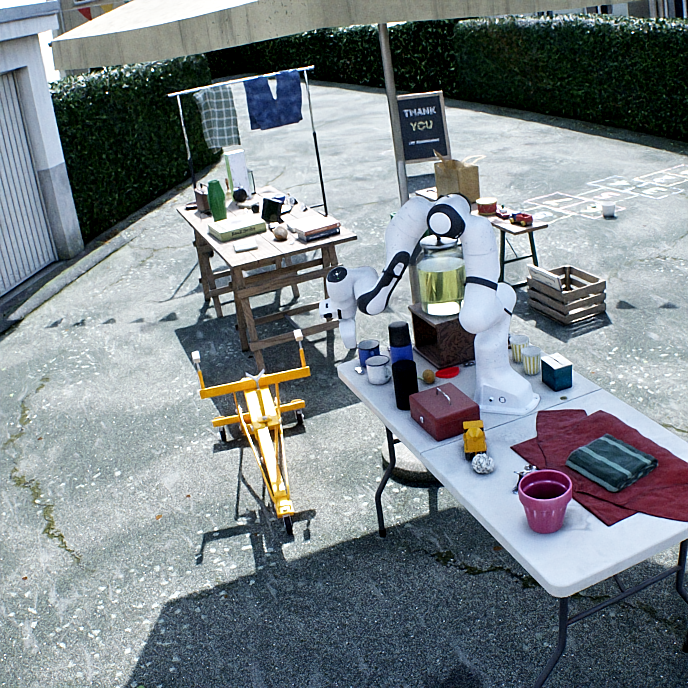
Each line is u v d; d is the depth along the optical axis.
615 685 2.415
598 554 1.959
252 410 3.519
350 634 2.851
